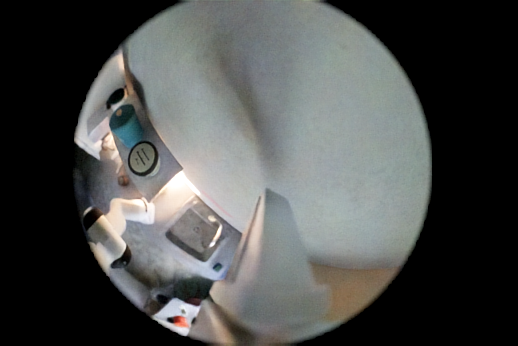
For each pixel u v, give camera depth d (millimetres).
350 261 157
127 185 468
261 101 61
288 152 77
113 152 379
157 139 311
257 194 154
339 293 131
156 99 150
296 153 73
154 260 805
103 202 481
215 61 51
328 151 57
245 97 65
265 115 67
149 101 190
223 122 93
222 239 870
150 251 835
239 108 74
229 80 60
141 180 249
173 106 126
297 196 105
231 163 136
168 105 133
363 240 79
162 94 121
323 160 63
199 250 816
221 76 60
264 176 114
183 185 789
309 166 74
